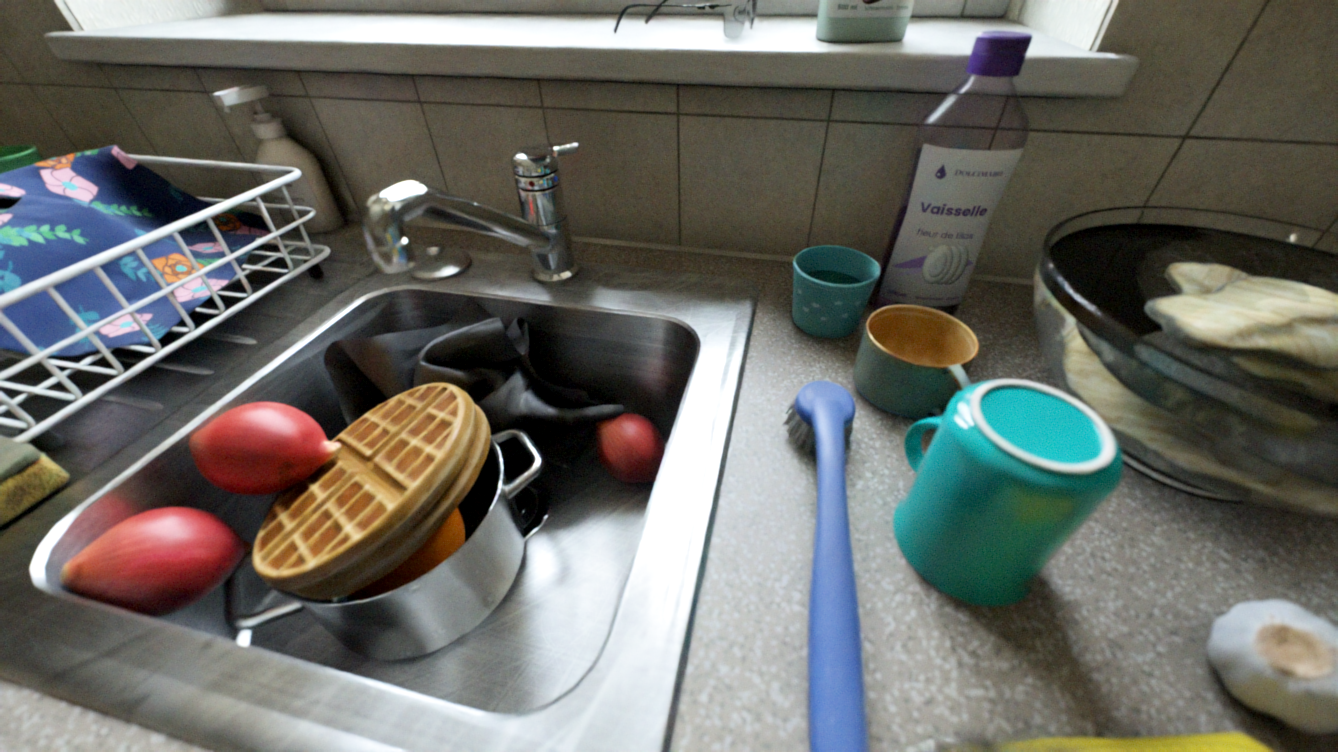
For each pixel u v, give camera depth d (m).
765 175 0.524
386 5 0.749
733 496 0.329
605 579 0.457
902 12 0.444
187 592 0.324
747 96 0.481
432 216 0.344
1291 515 0.314
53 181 0.529
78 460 0.364
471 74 0.507
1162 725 0.230
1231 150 0.424
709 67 0.454
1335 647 0.211
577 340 0.531
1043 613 0.269
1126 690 0.241
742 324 0.473
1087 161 0.452
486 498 0.520
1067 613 0.269
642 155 0.540
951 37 0.480
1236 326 0.284
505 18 0.666
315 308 0.517
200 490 0.391
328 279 0.563
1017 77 0.409
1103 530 0.307
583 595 0.446
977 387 0.258
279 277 0.568
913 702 0.238
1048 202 0.480
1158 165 0.442
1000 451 0.225
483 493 0.525
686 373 0.504
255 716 0.234
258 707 0.237
